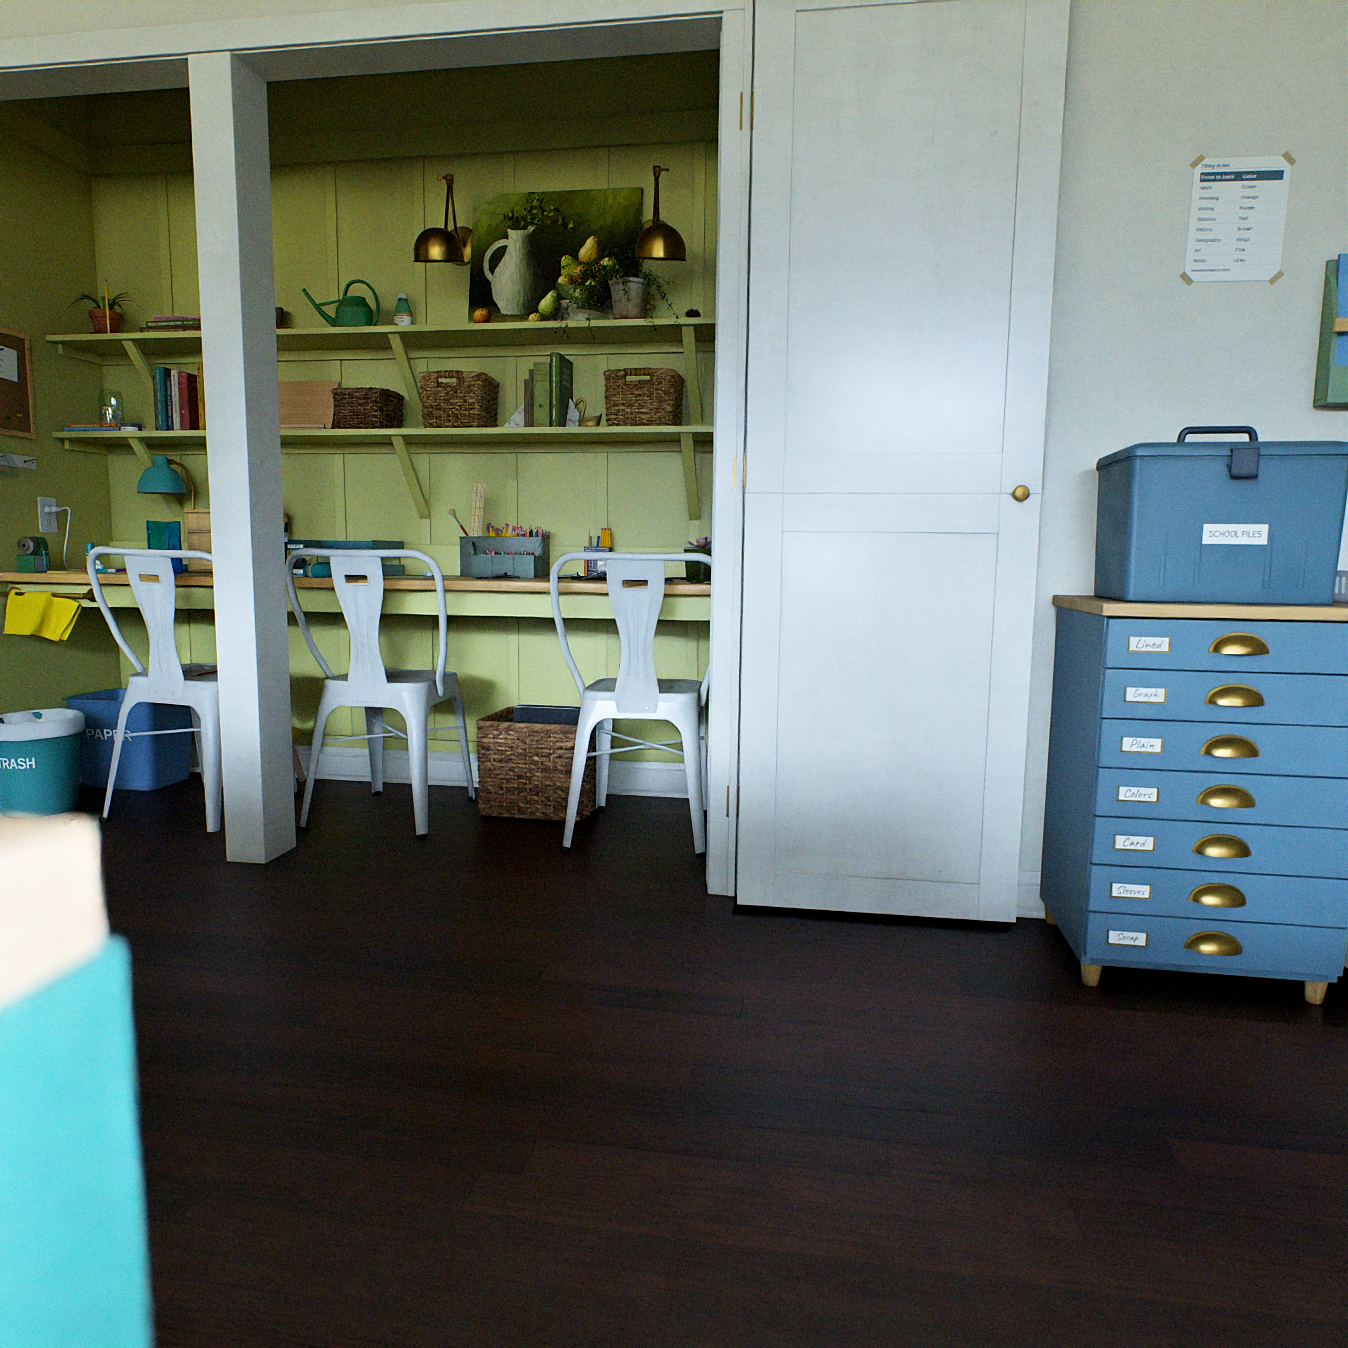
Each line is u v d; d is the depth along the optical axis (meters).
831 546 2.146
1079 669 1.955
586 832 2.892
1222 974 1.951
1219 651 1.731
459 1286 1.097
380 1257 1.141
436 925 2.158
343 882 2.430
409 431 3.078
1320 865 1.763
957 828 2.180
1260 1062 1.610
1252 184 2.010
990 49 1.974
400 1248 1.156
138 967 1.923
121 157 3.370
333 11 2.260
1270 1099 1.499
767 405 2.122
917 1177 1.300
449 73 3.171
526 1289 1.094
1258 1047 1.659
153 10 2.344
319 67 2.386
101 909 2.229
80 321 3.392
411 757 2.812
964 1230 1.199
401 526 3.390
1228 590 1.791
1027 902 2.257
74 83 2.483
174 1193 1.250
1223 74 1.995
